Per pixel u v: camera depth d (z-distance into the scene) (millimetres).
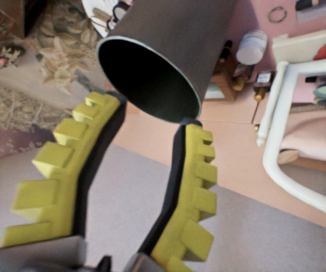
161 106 444
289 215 385
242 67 494
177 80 443
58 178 60
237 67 511
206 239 61
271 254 308
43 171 67
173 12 212
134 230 407
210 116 678
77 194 60
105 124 81
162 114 442
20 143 1275
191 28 220
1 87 1169
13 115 1229
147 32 194
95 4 959
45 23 1283
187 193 70
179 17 213
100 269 52
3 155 1221
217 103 682
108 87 1669
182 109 413
